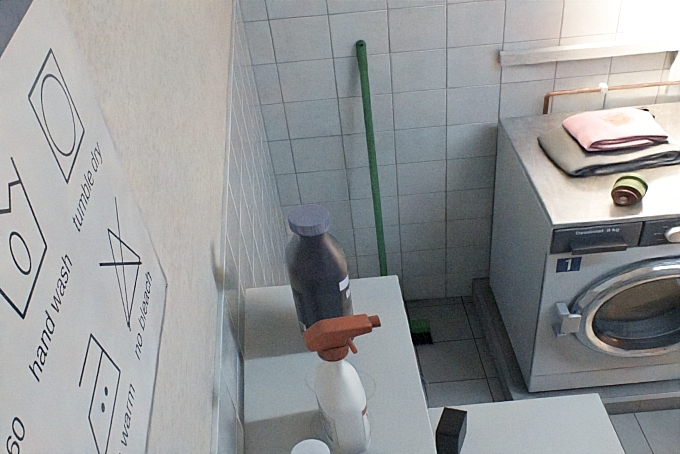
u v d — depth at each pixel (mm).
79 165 565
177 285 871
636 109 2219
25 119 474
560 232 2023
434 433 1599
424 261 2954
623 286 2131
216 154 1329
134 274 674
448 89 2409
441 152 2585
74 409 488
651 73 2419
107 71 701
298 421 1116
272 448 1082
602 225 2022
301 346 1230
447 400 2711
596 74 2408
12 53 468
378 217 2588
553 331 2327
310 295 1125
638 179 2020
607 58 2369
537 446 1558
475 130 2529
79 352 512
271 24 2212
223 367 1054
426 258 2943
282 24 2214
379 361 1194
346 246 2868
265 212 2043
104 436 538
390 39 2272
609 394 2546
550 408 1629
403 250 2903
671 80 2410
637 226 2027
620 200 2000
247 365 1206
